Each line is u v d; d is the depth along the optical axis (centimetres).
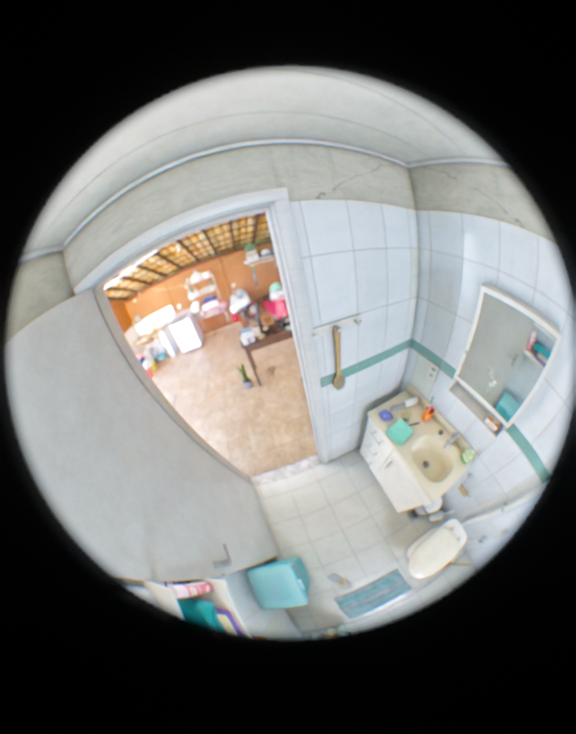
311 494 139.0
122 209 27.6
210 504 67.3
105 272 35.6
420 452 87.9
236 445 201.4
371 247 64.8
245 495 118.3
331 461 165.2
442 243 54.9
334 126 22.5
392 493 100.8
